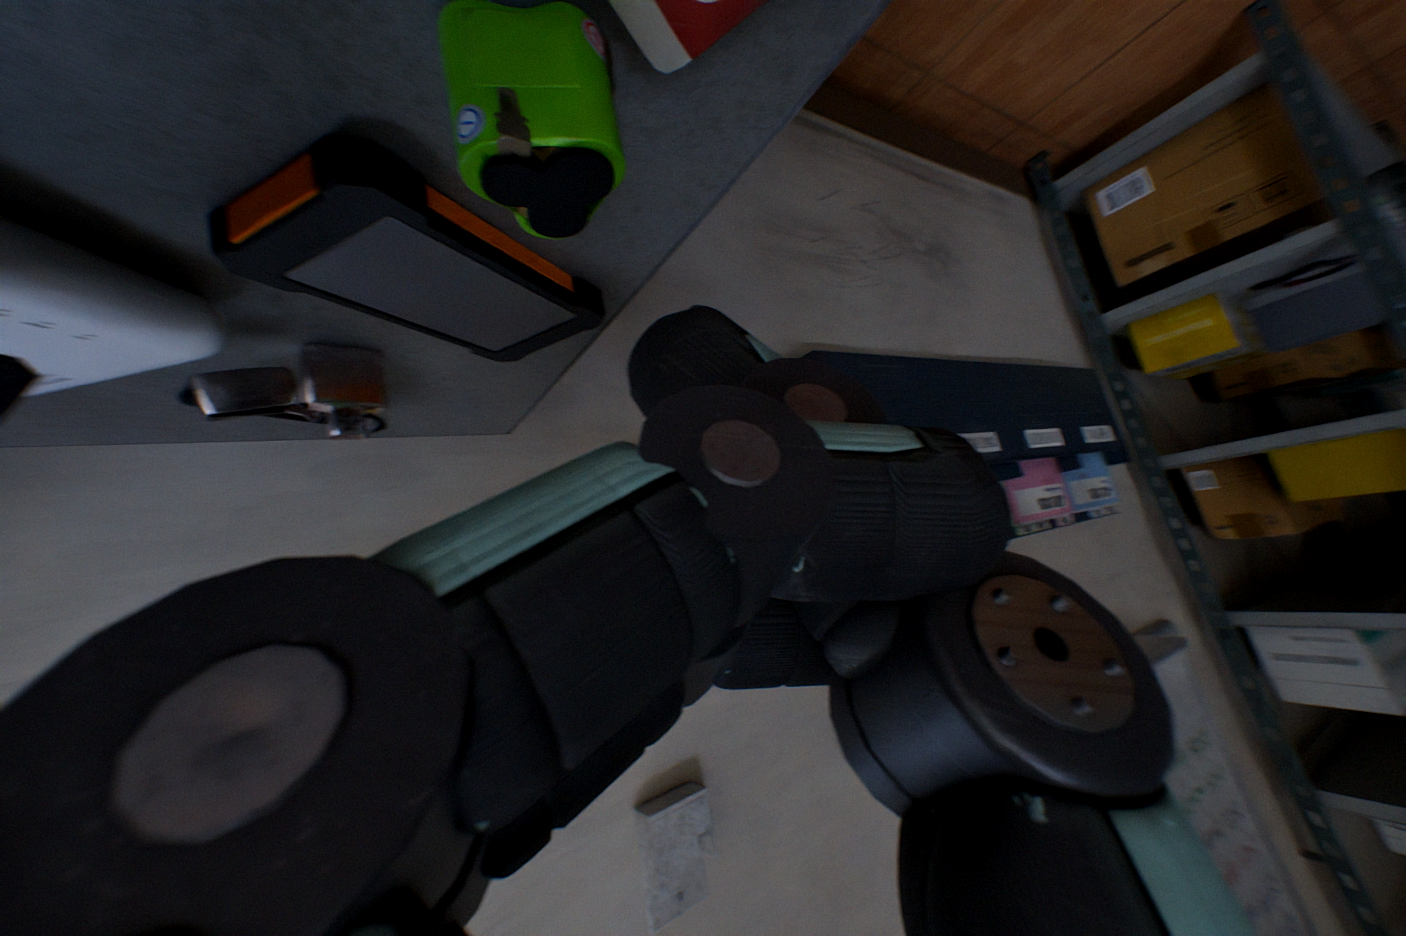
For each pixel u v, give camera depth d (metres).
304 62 0.169
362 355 0.328
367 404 0.323
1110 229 1.510
